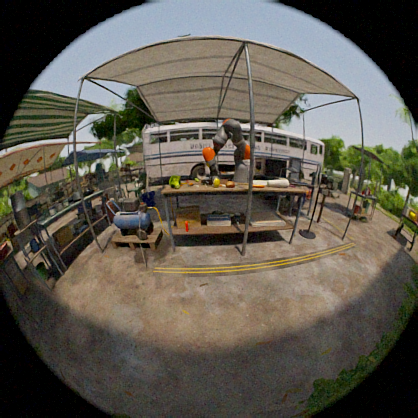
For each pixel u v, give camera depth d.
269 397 0.211
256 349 0.598
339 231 1.910
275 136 5.184
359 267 1.017
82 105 0.984
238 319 0.852
